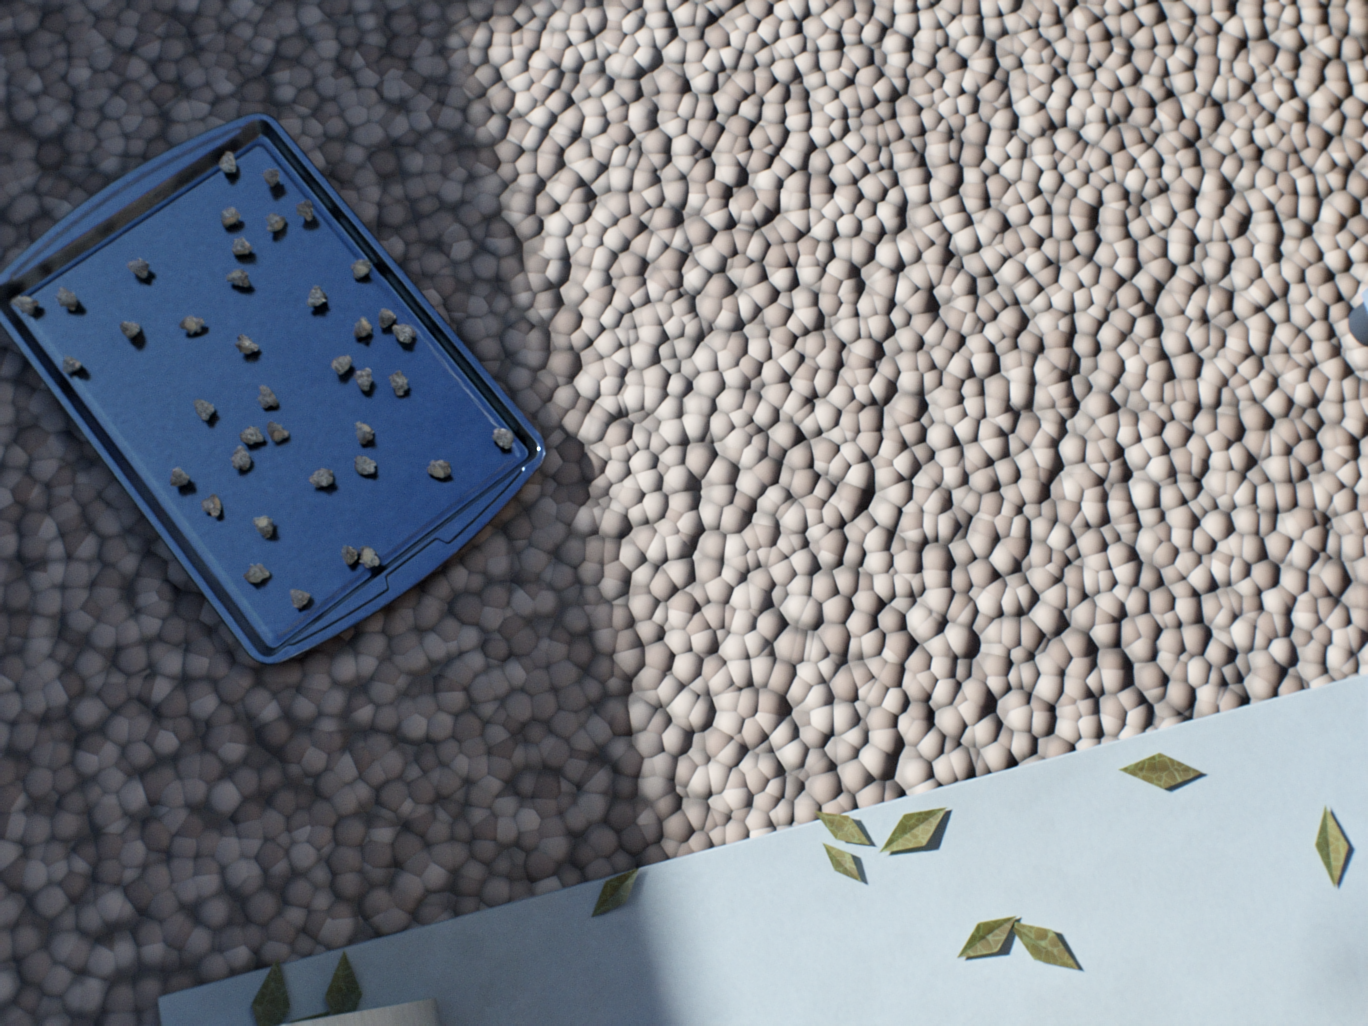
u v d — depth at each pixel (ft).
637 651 3.613
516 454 3.724
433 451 3.716
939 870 3.444
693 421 3.805
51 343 3.761
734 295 3.921
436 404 3.755
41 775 3.459
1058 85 4.167
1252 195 4.084
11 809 3.433
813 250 3.972
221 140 3.921
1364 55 4.243
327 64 4.084
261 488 3.666
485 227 3.951
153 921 3.370
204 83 4.049
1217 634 3.691
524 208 3.973
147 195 3.870
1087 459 3.821
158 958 3.346
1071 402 3.868
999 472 3.799
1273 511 3.799
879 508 3.754
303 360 3.776
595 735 3.545
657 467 3.762
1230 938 3.425
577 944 3.357
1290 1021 3.374
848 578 3.694
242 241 3.827
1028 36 4.213
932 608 3.679
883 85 4.142
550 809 3.487
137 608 3.591
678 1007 3.325
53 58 4.052
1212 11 4.267
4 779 3.453
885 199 4.030
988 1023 3.344
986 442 3.823
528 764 3.517
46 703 3.511
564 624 3.626
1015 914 3.420
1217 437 3.856
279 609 3.574
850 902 3.413
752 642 3.632
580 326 3.874
